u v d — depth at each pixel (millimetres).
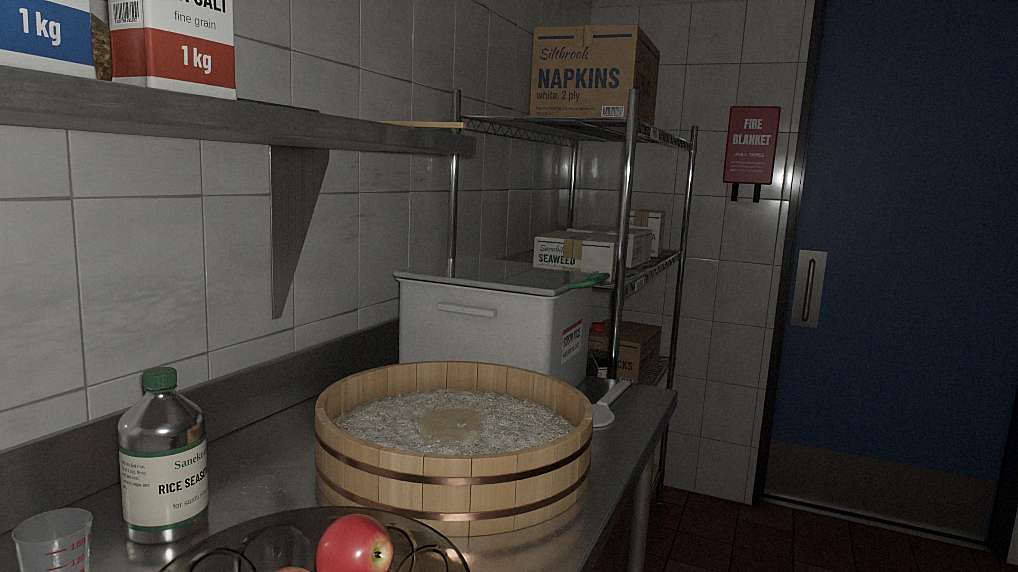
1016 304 2360
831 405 2657
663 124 2640
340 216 1336
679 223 2673
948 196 2393
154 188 938
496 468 814
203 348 1053
